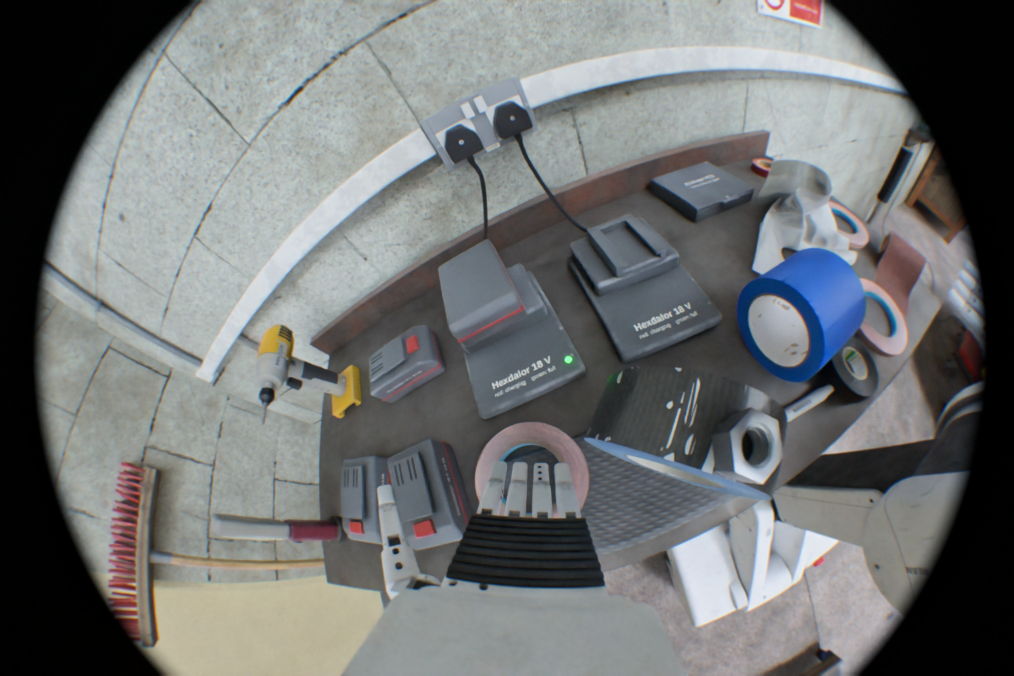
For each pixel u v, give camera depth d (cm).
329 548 29.9
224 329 37.3
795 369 15.4
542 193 41.7
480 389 30.6
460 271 27.6
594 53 21.3
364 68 17.7
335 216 31.5
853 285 10.1
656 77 24.2
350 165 28.3
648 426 11.9
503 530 12.5
